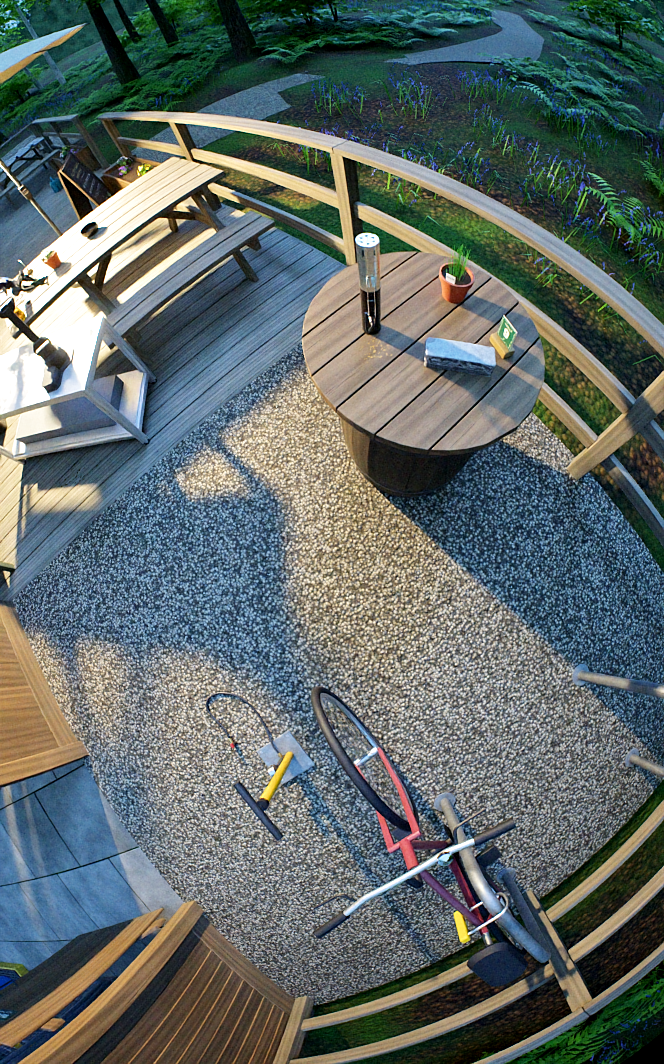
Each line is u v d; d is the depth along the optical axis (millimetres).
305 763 1574
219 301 2548
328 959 1107
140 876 1563
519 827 1129
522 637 1451
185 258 2156
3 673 1838
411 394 1014
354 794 1467
